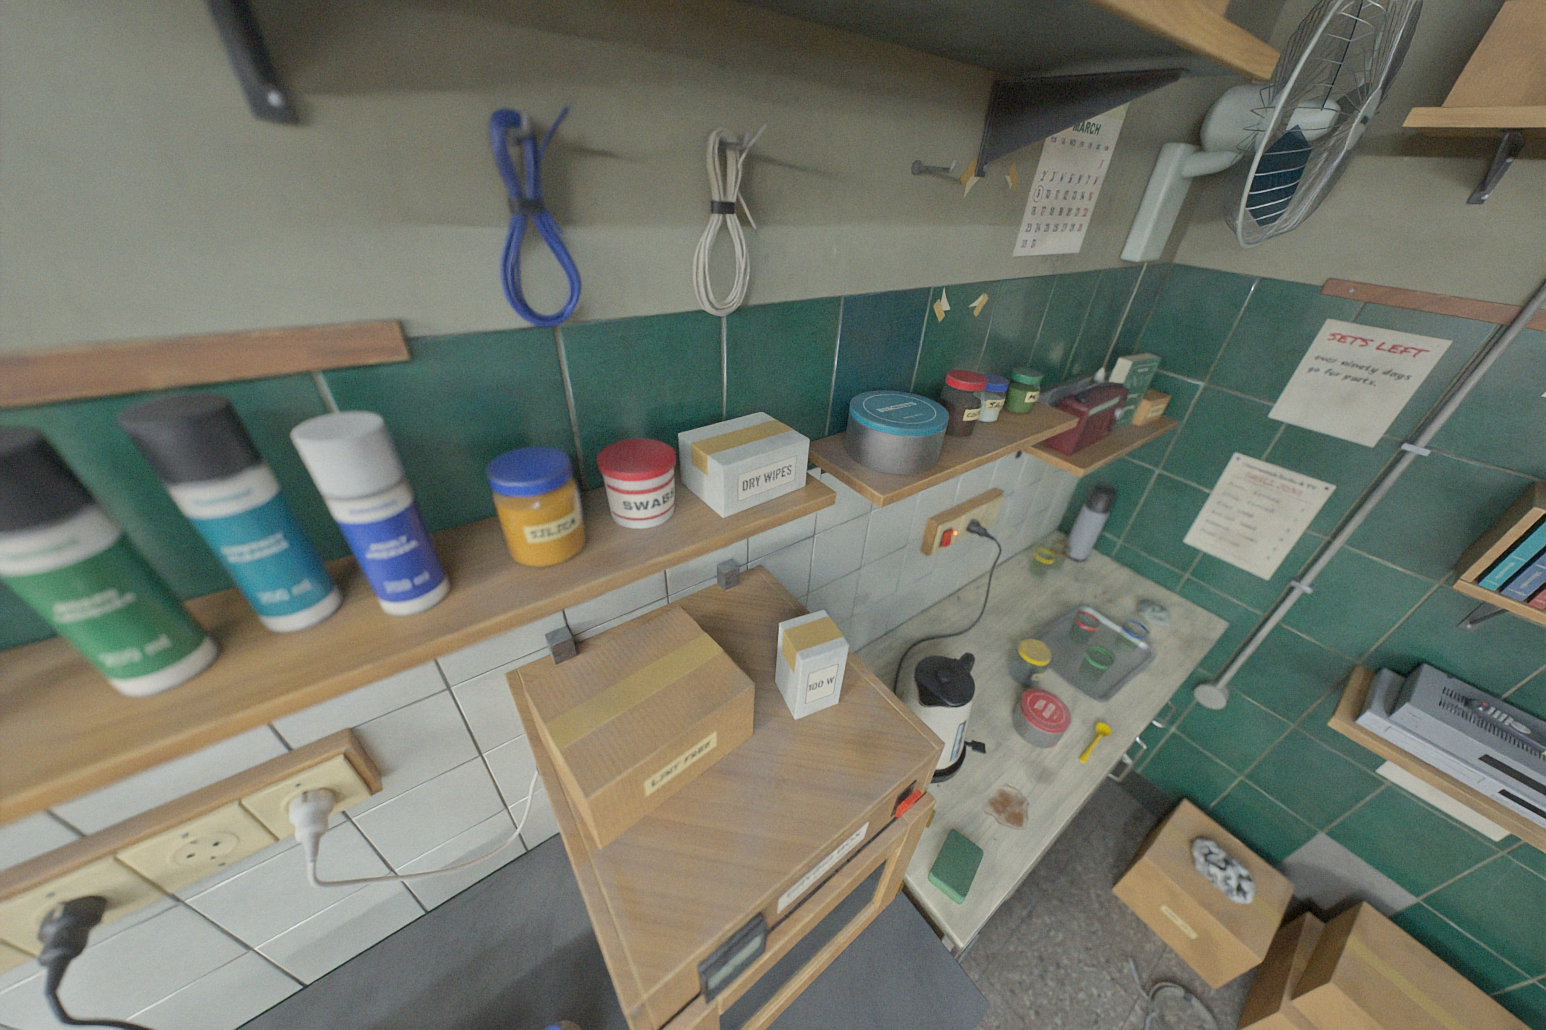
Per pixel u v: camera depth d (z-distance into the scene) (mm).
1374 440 1174
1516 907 1214
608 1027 730
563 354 548
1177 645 1420
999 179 822
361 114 381
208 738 364
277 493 395
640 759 504
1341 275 1142
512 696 664
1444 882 1304
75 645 345
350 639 430
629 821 537
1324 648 1357
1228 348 1332
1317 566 1294
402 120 395
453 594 479
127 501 403
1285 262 1205
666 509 587
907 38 570
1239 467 1385
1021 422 962
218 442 351
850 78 594
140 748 345
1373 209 1080
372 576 429
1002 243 903
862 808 576
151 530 419
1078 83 649
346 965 766
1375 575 1239
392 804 685
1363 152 1068
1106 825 1844
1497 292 990
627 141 490
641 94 479
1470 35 934
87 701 370
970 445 865
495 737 737
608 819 509
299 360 416
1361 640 1294
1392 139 1035
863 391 867
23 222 318
